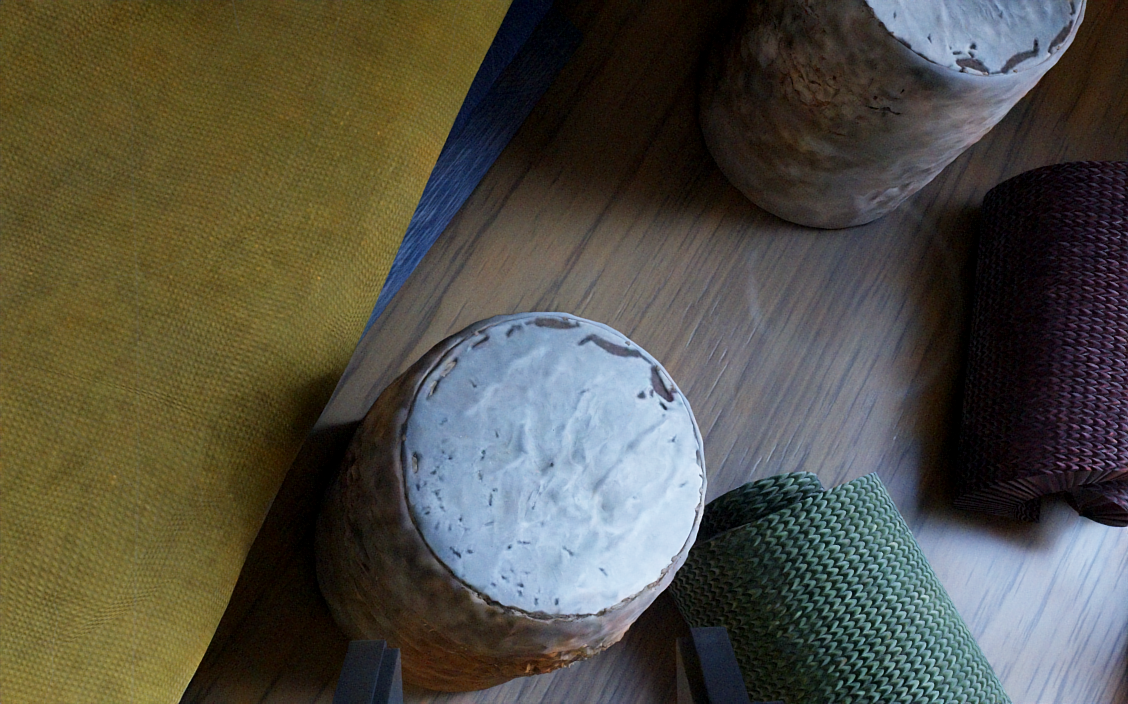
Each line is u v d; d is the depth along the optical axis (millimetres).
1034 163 527
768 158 476
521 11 446
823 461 482
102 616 358
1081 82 540
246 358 382
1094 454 459
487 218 476
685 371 479
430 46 418
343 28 414
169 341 380
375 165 404
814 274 497
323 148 402
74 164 390
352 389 454
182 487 370
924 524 485
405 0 420
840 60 429
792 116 456
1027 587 487
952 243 512
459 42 420
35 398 371
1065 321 472
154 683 357
